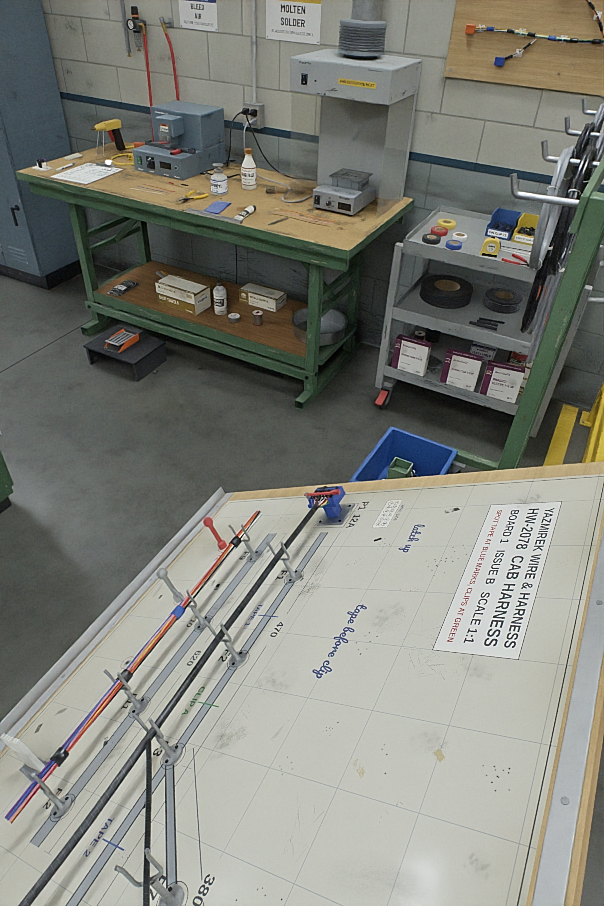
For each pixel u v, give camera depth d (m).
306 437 2.799
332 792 0.653
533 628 0.724
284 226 2.494
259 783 0.704
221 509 1.396
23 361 3.200
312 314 2.715
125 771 0.740
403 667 0.759
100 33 3.154
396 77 2.274
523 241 2.493
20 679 1.844
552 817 0.535
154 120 2.985
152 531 2.322
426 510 1.033
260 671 0.868
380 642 0.814
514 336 2.508
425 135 2.689
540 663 0.678
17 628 1.978
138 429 2.797
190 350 3.349
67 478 2.529
